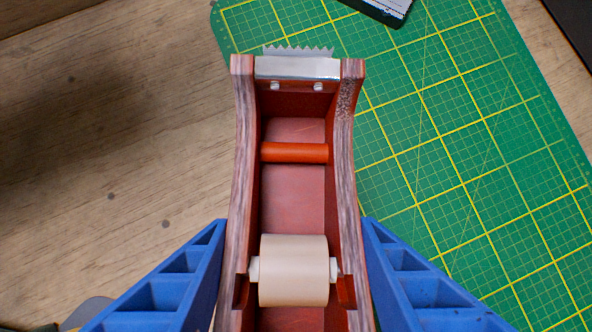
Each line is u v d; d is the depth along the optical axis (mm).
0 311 281
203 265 92
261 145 149
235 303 108
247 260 111
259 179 159
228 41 334
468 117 335
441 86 339
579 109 347
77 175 305
